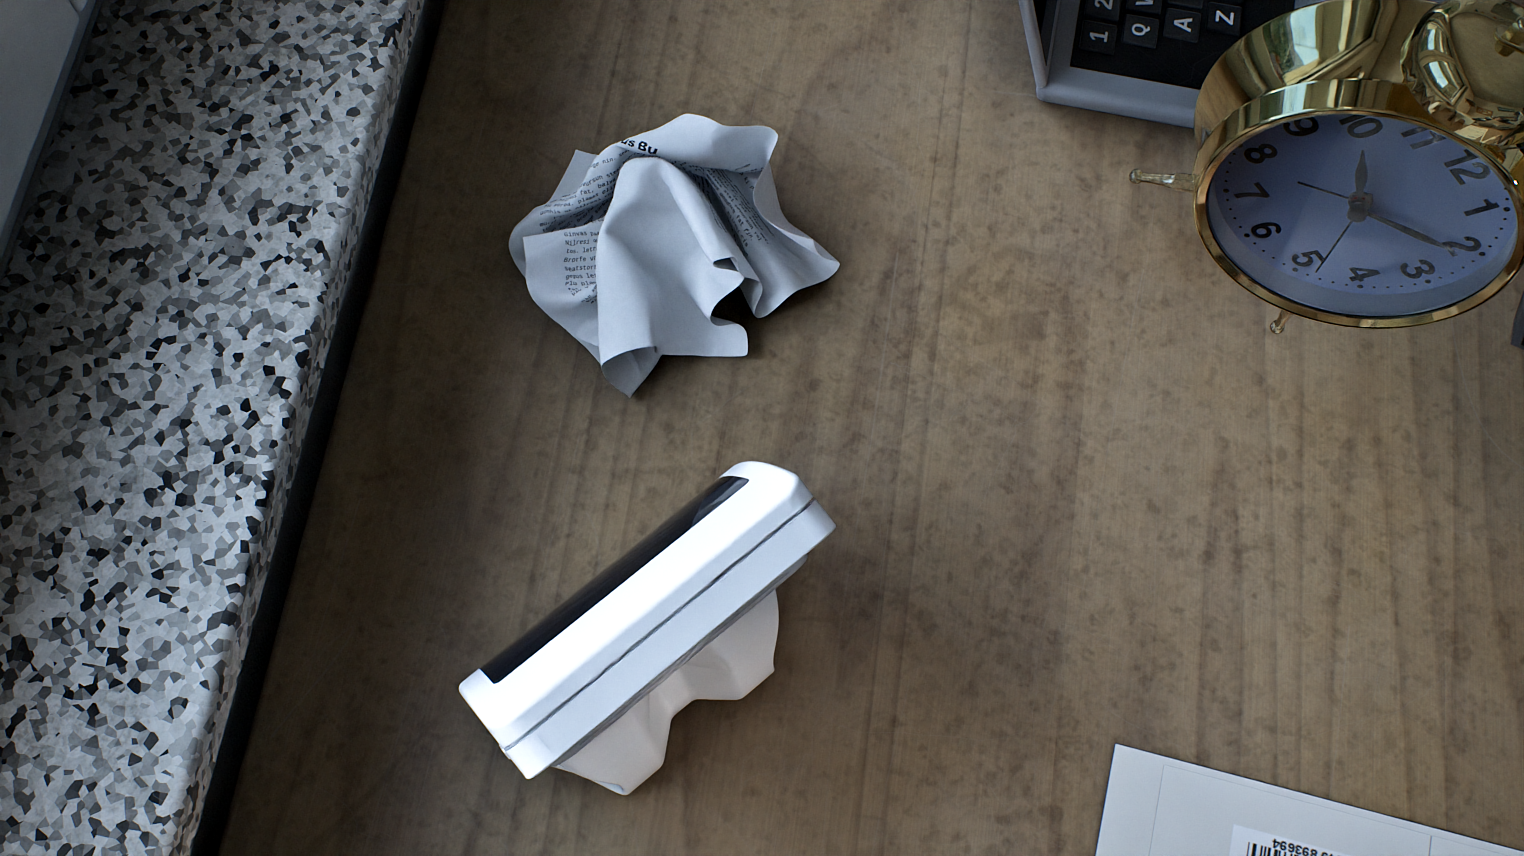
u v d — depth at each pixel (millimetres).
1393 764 669
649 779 666
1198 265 756
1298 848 655
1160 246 759
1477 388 733
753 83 792
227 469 598
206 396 609
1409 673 684
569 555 702
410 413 726
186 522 591
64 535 589
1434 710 678
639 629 521
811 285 751
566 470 717
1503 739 673
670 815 661
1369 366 737
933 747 671
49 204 640
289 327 620
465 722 675
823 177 772
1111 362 737
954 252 758
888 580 698
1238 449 721
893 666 684
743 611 553
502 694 525
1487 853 655
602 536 705
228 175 645
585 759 614
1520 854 655
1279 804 662
